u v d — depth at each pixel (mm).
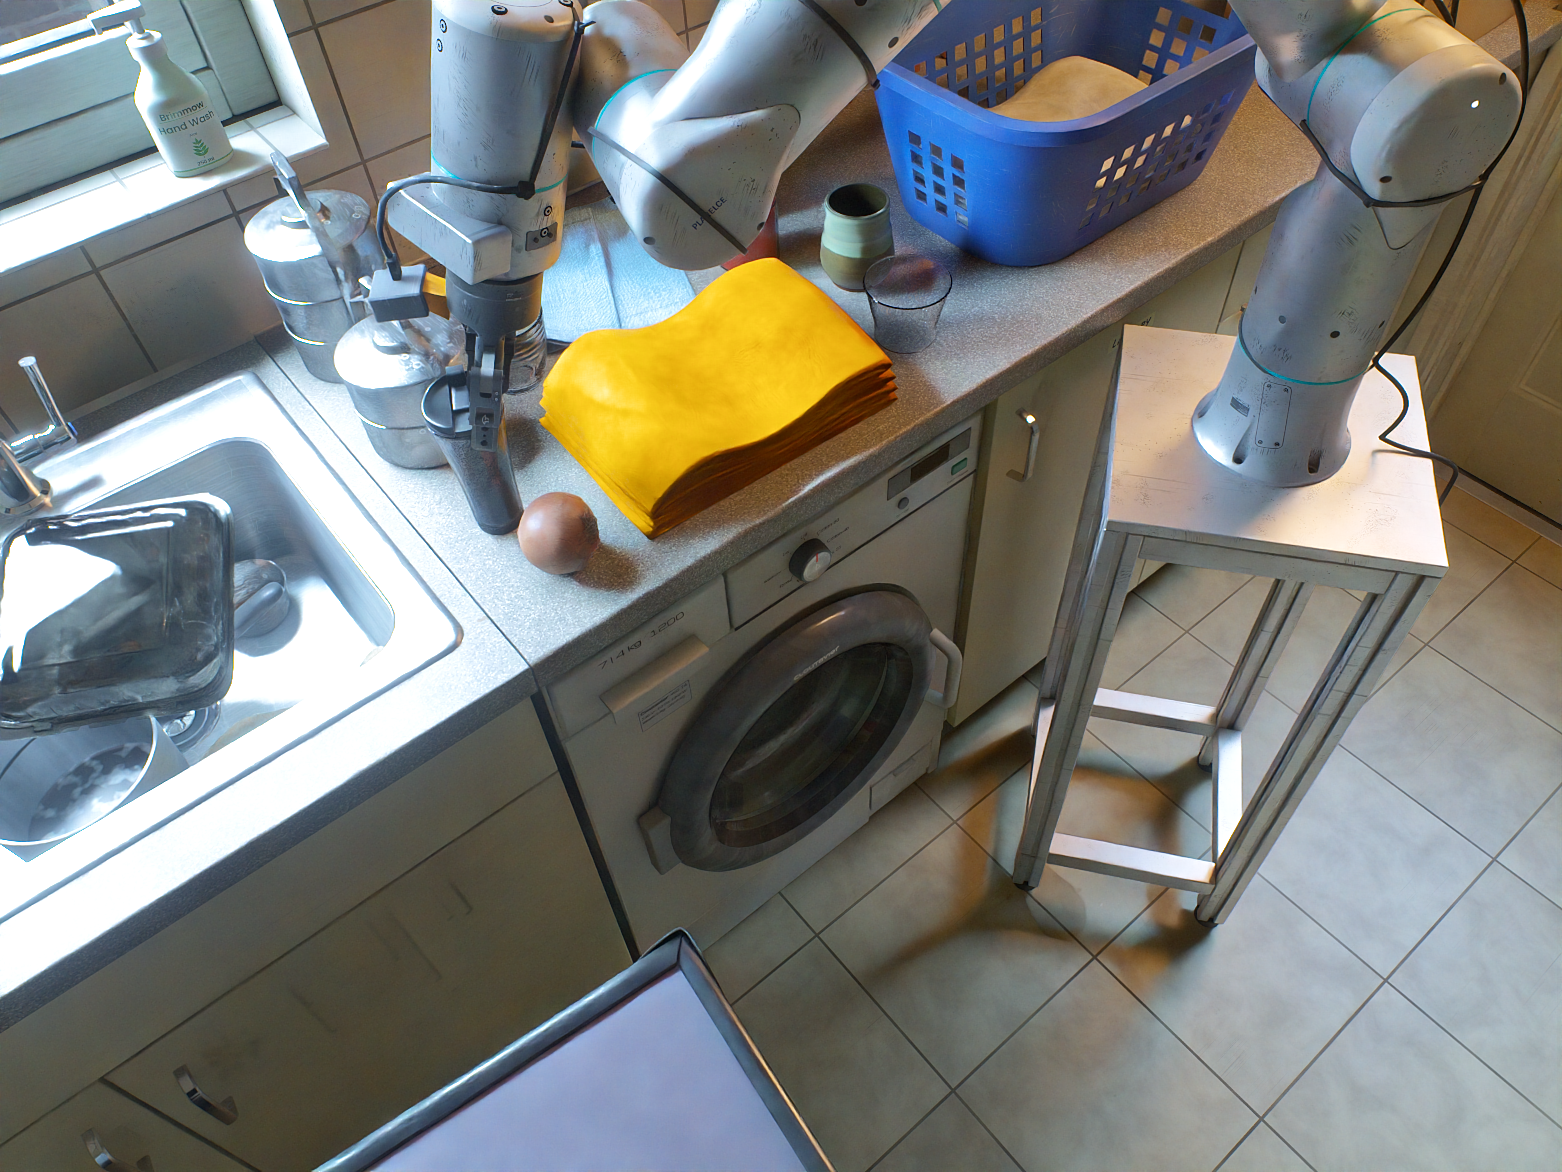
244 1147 1202
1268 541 1113
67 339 1185
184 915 900
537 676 1010
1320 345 1043
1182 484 1165
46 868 889
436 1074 1385
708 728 1285
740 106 714
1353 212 941
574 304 1313
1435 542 1103
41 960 844
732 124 713
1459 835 1832
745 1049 637
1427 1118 1570
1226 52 1209
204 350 1287
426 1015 1284
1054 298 1293
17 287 1126
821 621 1313
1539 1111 1569
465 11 723
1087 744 1967
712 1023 652
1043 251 1309
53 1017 905
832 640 1314
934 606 1540
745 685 1281
